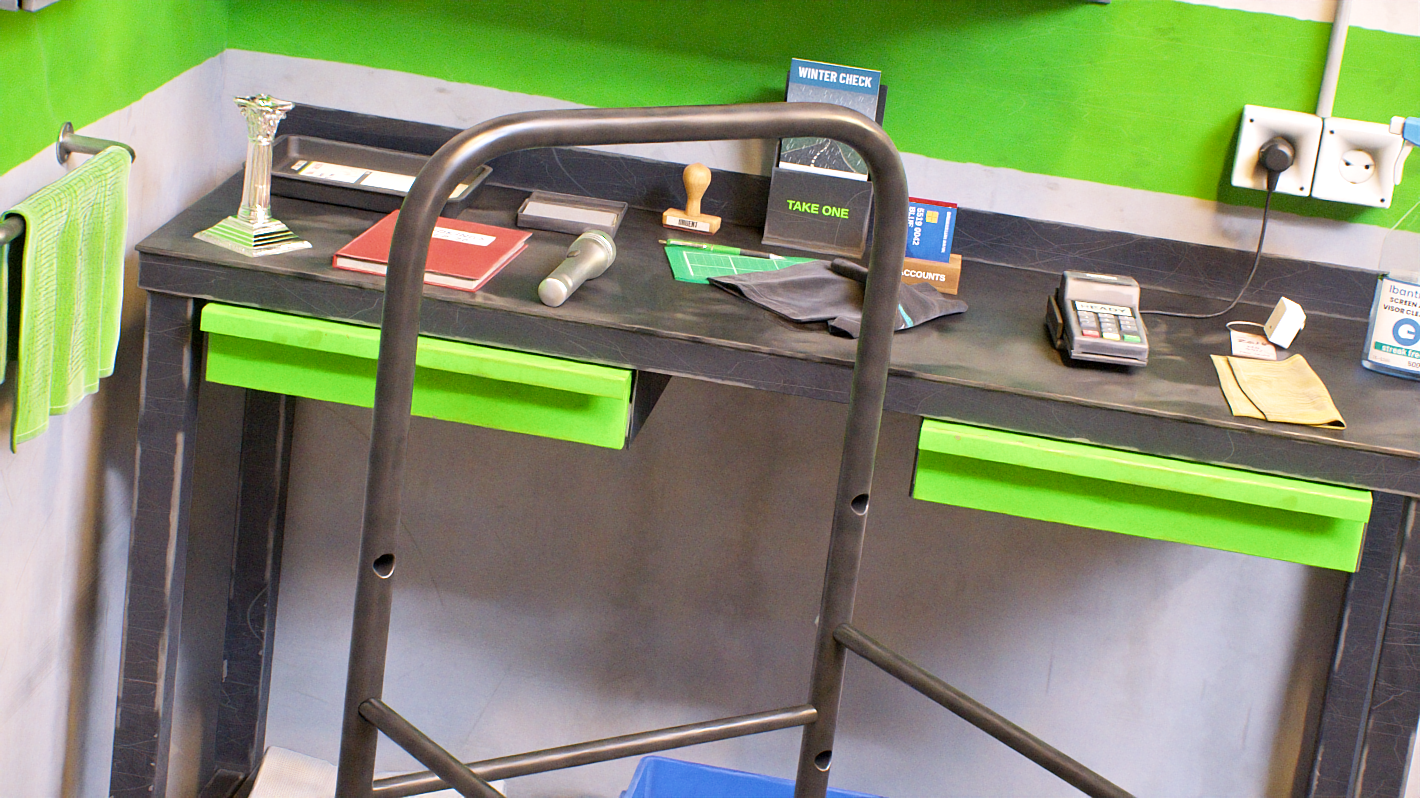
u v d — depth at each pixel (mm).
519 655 3800
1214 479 3087
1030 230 3552
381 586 2464
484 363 3173
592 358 3177
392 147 3642
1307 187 3450
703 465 3697
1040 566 3666
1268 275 3524
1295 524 3118
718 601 3741
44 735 3392
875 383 2704
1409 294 3283
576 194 3623
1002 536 3663
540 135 2417
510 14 3583
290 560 3813
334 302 3203
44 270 2872
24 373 2877
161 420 3277
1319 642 3639
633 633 3769
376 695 2495
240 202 3426
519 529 3755
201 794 3757
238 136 3674
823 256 3512
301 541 3803
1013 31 3499
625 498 3723
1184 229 3531
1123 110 3504
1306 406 3164
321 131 3651
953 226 3417
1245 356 3325
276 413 3694
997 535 3664
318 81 3641
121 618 3603
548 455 3724
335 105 3646
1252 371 3263
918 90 3534
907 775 3764
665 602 3752
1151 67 3487
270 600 3772
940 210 3413
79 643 3460
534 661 3799
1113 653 3681
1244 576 3631
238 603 3768
